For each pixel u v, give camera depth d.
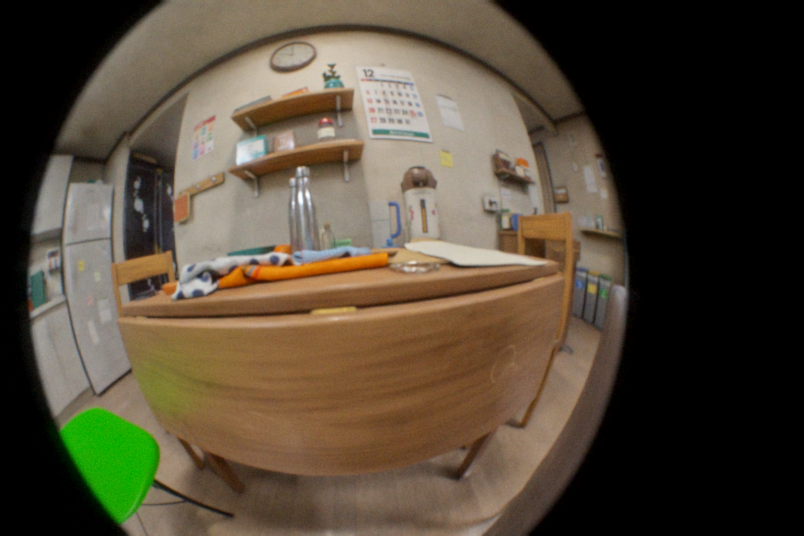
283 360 0.199
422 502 0.337
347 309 0.209
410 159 0.818
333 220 0.900
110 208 0.810
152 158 1.483
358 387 0.200
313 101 0.693
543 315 0.169
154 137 1.145
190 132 0.829
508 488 0.171
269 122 0.807
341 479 0.518
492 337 0.181
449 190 0.828
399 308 0.192
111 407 0.504
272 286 0.250
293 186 0.588
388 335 0.187
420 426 0.209
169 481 0.326
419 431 0.212
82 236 0.484
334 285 0.214
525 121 0.878
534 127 0.835
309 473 0.241
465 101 0.686
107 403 0.506
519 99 0.543
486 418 0.207
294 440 0.224
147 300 0.264
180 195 0.870
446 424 0.209
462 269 0.218
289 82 0.761
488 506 0.168
